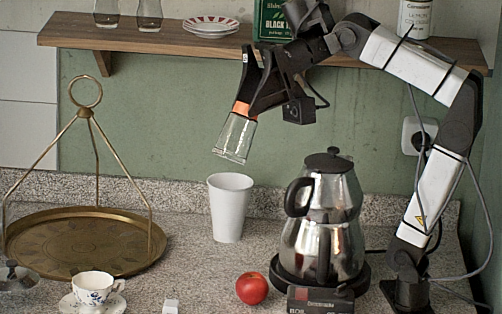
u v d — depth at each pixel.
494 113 2.562
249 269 2.506
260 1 2.440
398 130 2.675
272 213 2.731
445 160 2.241
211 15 2.601
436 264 2.577
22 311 2.296
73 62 2.648
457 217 2.719
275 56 2.186
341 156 2.445
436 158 2.247
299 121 2.259
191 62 2.638
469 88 2.169
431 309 2.372
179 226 2.673
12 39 2.627
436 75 2.202
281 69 2.196
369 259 2.580
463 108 2.184
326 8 2.271
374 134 2.680
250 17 2.600
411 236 2.307
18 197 2.739
